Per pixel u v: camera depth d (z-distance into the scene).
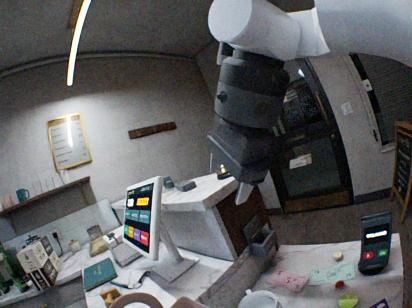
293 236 1.618
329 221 1.513
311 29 0.143
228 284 0.367
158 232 0.341
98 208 1.149
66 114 1.106
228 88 0.184
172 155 1.773
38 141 0.898
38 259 0.400
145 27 1.391
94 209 1.124
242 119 0.192
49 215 0.857
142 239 0.363
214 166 0.328
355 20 0.066
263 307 0.310
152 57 1.878
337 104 1.400
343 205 1.616
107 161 1.304
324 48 0.131
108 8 0.906
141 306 0.297
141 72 1.729
